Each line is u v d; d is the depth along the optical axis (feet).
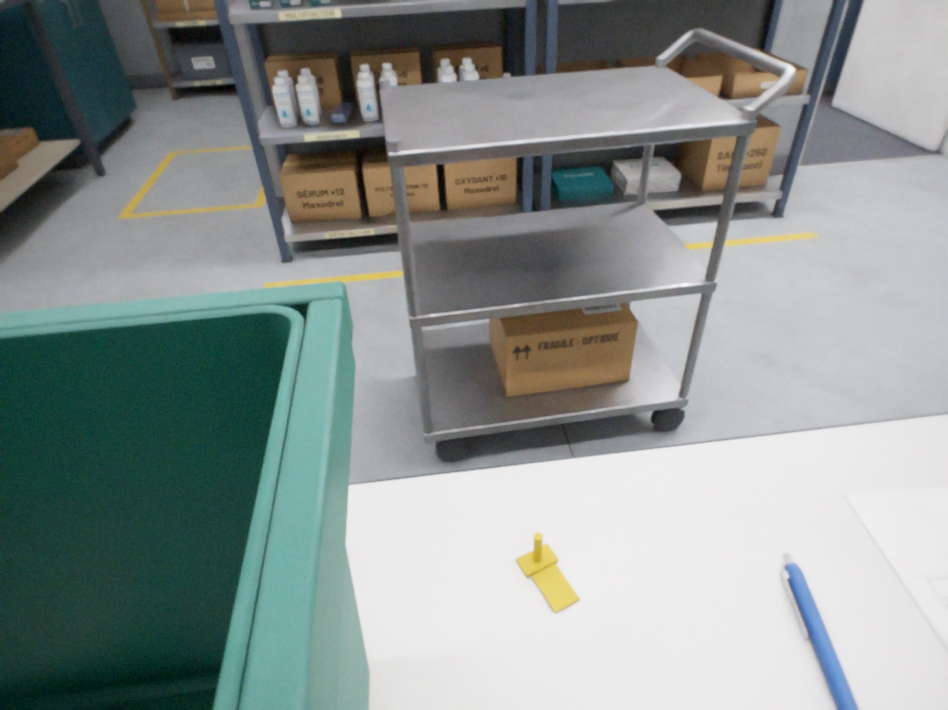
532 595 1.175
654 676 1.048
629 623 1.124
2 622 0.908
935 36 10.234
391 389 6.148
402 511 1.343
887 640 1.083
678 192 8.731
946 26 10.015
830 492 1.342
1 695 1.015
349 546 1.277
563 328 4.925
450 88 4.567
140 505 0.805
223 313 0.660
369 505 1.360
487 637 1.113
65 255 8.720
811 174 10.043
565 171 9.018
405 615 1.152
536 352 5.001
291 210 8.271
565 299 4.348
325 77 7.866
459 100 4.308
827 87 13.342
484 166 8.216
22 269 8.434
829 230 8.483
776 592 1.162
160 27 14.117
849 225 8.579
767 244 8.232
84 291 7.901
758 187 8.767
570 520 1.309
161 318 0.656
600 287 4.450
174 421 0.733
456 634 1.119
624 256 4.798
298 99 7.403
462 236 5.168
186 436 0.748
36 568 0.850
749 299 7.198
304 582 0.400
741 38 8.722
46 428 0.716
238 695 0.348
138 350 0.671
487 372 5.540
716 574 1.196
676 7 8.369
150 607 0.930
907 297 7.112
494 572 1.217
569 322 4.988
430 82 8.570
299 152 8.937
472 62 7.982
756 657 1.067
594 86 4.468
